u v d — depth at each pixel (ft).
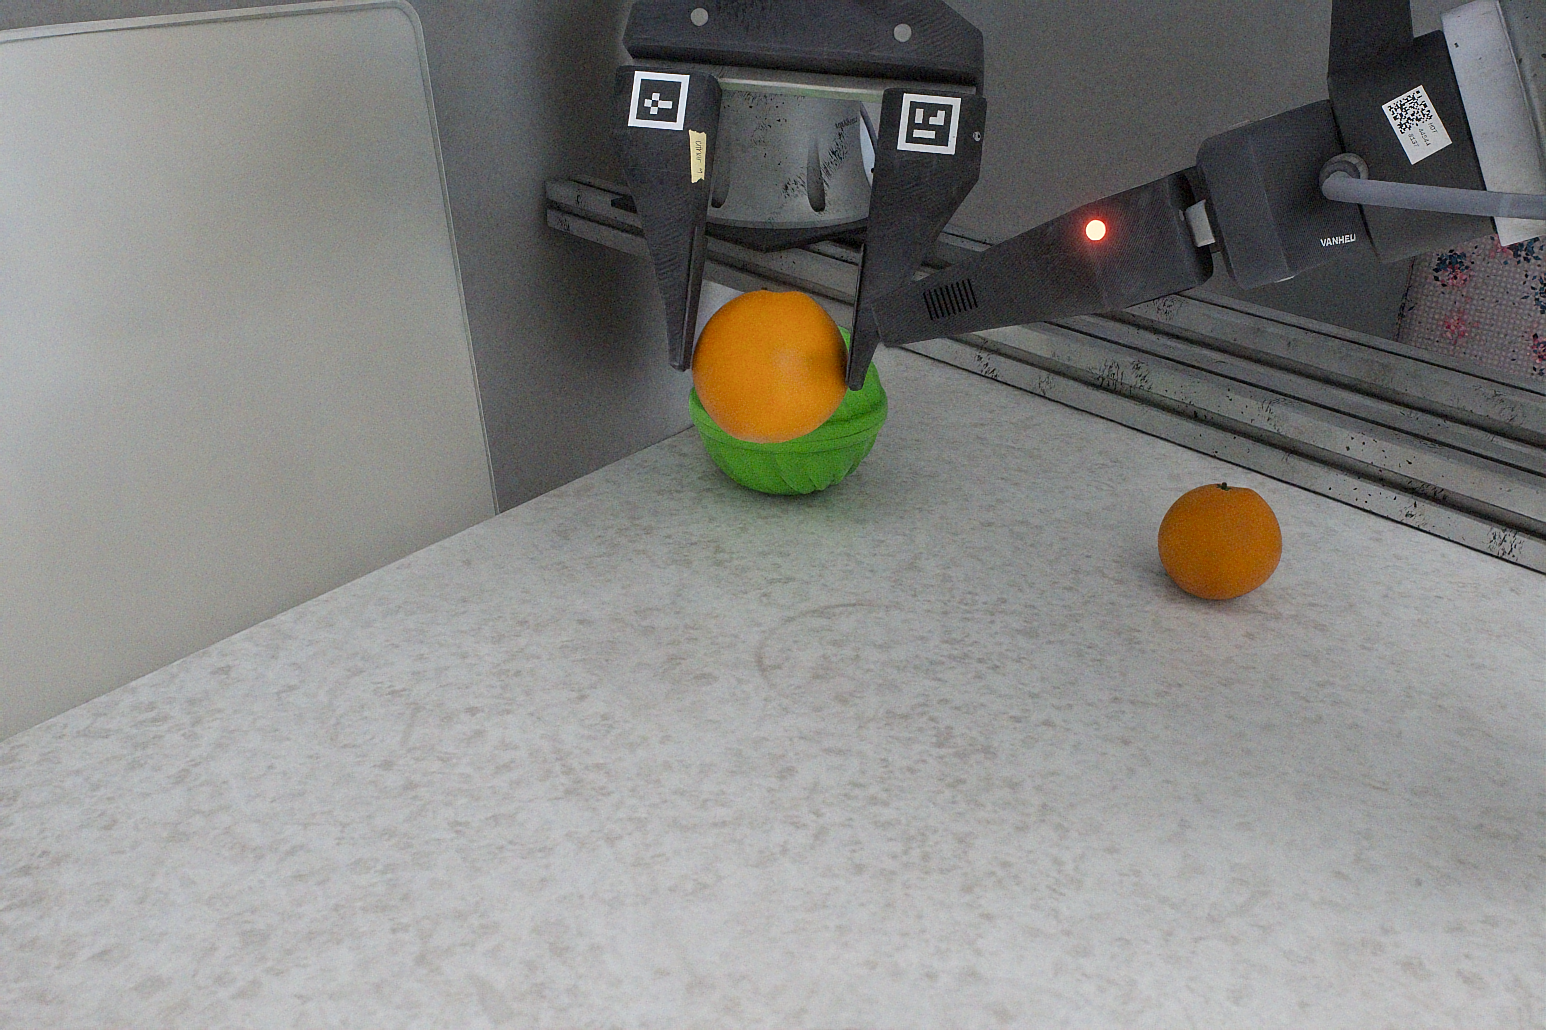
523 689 1.745
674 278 1.467
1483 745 1.657
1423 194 0.975
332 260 2.865
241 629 2.826
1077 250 1.119
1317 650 1.857
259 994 1.266
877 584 2.010
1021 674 1.794
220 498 2.741
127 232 2.509
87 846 1.449
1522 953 1.333
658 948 1.334
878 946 1.341
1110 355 2.559
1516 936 1.355
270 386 2.795
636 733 1.662
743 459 2.189
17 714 2.490
